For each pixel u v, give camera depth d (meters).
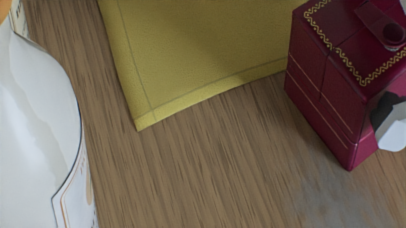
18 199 0.265
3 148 0.257
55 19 0.441
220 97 0.415
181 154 0.396
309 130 0.405
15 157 0.260
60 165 0.274
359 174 0.392
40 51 0.280
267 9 0.447
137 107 0.409
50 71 0.277
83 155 0.296
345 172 0.393
